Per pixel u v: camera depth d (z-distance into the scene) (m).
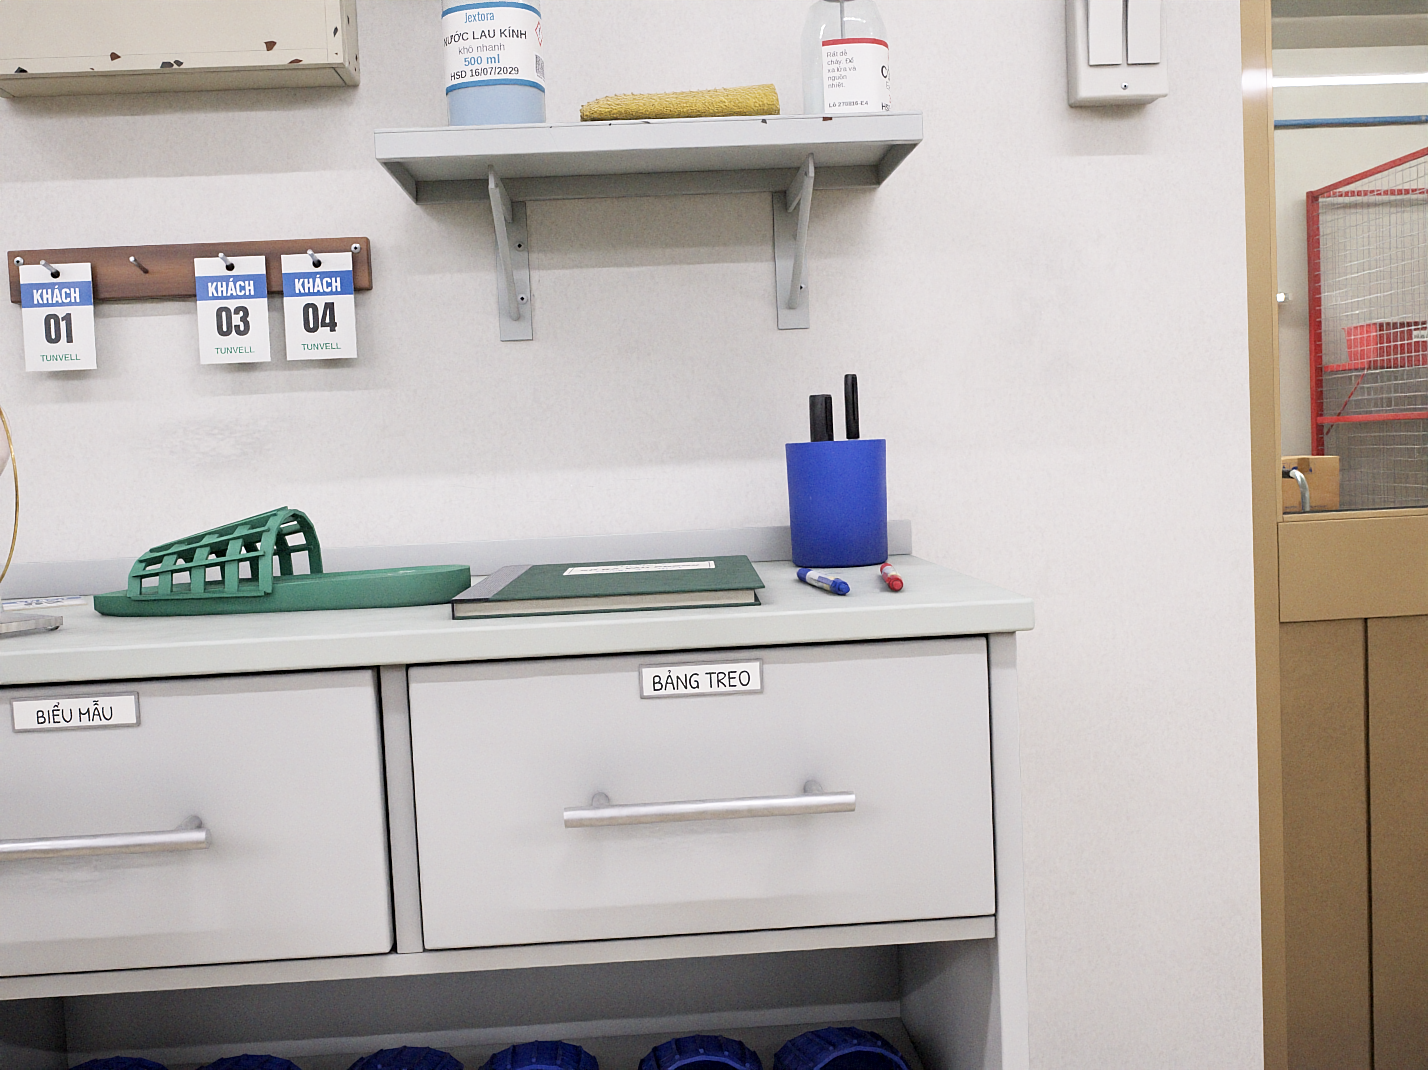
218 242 1.180
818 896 0.856
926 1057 1.128
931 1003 1.096
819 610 0.839
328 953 0.843
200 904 0.837
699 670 0.843
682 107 1.022
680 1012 1.232
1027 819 1.259
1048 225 1.229
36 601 1.127
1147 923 1.271
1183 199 1.234
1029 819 1.259
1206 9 1.225
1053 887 1.264
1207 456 1.249
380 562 1.194
